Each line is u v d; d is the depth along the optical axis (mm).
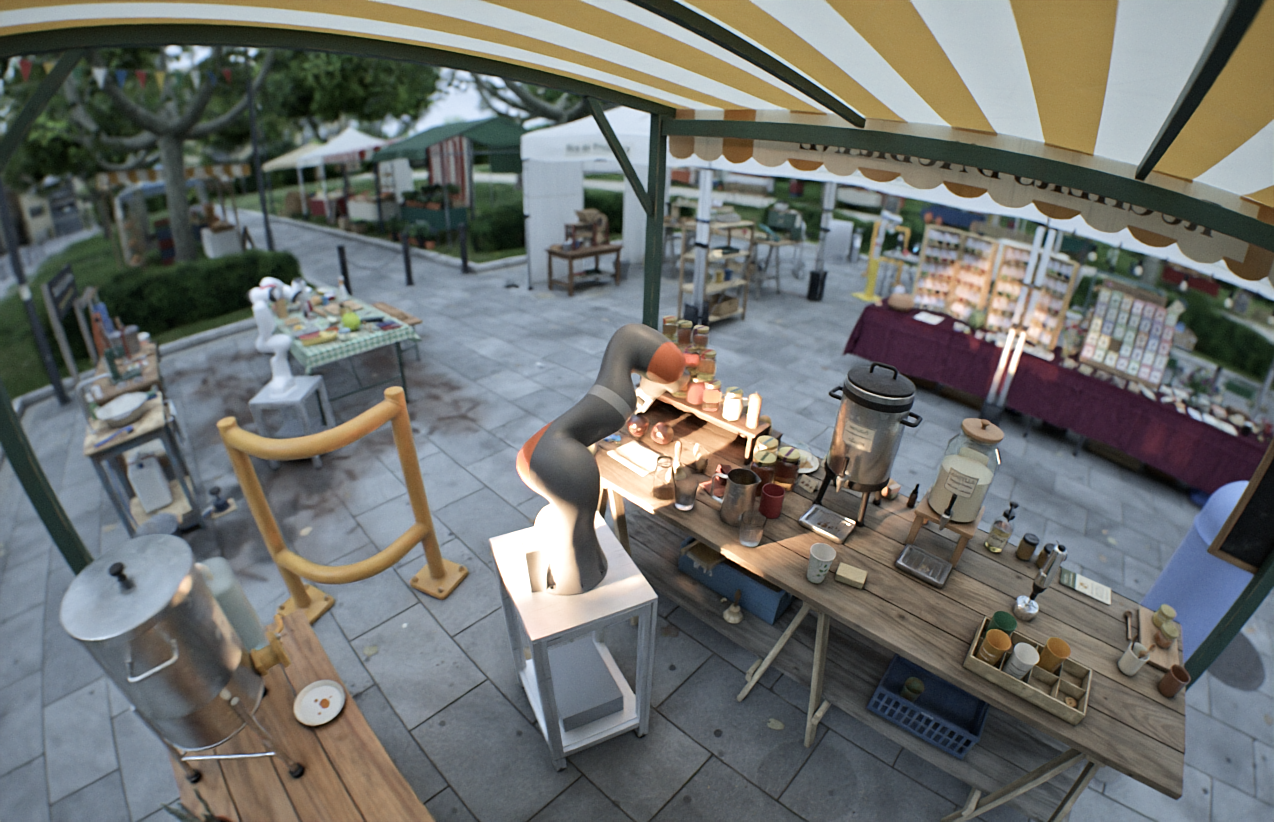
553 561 1439
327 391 4384
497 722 1912
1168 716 1031
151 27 743
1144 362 3539
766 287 8077
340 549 2686
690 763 1808
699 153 2165
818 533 1754
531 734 1880
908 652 1320
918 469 3653
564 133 5931
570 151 5810
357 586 2467
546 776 1734
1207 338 7116
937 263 4630
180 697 706
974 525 1564
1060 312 3875
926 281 4730
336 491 3136
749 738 1903
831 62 1090
